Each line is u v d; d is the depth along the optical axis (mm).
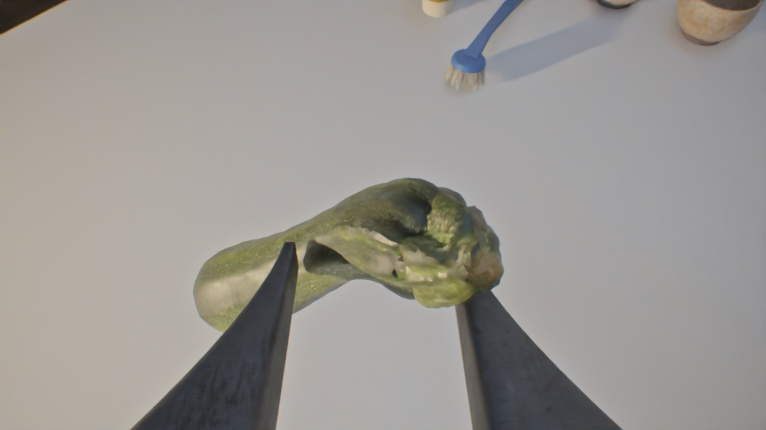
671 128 657
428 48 733
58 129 671
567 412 126
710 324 532
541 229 589
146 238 591
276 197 615
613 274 561
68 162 645
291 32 753
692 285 553
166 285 562
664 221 591
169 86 705
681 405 494
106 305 552
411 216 146
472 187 618
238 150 650
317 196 615
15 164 645
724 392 499
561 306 544
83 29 763
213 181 628
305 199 613
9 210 612
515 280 559
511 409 127
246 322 153
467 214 135
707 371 509
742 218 592
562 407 127
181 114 680
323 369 515
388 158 641
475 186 619
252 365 140
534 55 723
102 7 786
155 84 707
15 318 546
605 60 716
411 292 153
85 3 792
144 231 595
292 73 713
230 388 134
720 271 560
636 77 700
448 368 514
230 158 644
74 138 663
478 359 141
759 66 707
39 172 638
